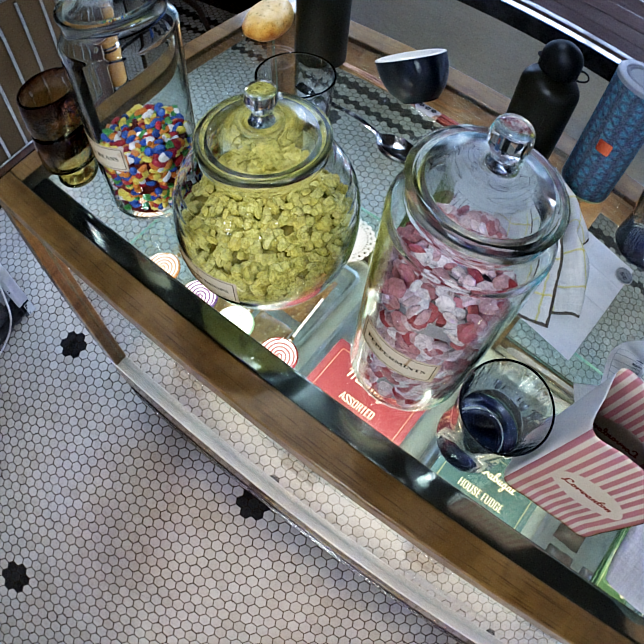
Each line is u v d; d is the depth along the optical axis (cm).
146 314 52.2
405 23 179.1
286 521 125.4
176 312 52.5
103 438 141.2
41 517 130.1
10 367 147.5
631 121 48.9
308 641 122.7
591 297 56.4
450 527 45.4
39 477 134.8
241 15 75.0
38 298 157.8
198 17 225.2
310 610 126.3
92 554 127.6
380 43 73.1
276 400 49.4
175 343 51.1
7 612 117.7
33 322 154.2
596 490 37.2
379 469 47.3
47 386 146.1
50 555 126.0
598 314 55.5
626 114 48.6
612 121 50.6
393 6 175.6
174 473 138.9
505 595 42.9
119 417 144.1
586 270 55.2
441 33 173.3
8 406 142.4
